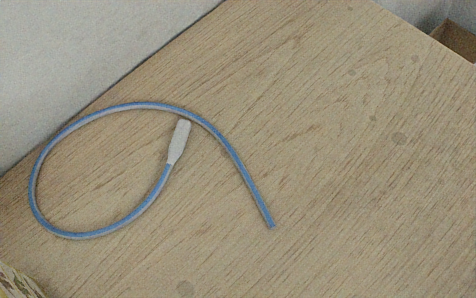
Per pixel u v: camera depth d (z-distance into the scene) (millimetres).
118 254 398
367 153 429
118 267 393
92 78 465
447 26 1140
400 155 426
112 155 445
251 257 390
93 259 397
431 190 408
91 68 455
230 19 518
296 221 403
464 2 1261
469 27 1306
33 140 455
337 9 516
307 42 496
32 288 356
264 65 484
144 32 479
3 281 301
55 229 405
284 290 376
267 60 487
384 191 411
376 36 494
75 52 427
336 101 458
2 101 397
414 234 390
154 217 413
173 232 405
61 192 429
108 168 438
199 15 527
